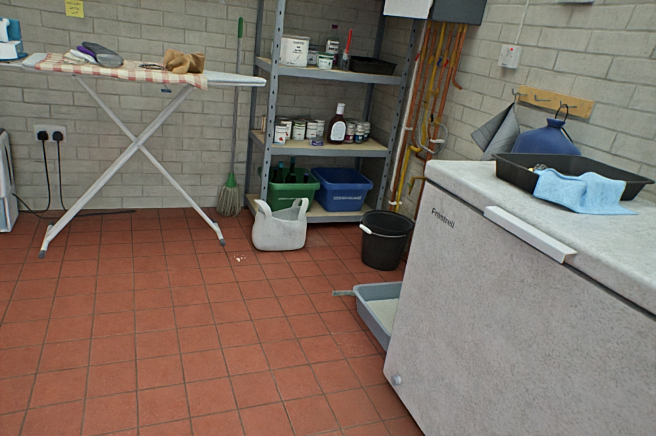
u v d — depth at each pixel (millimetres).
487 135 1966
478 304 1267
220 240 2603
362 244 2602
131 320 1914
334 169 3180
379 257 2522
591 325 966
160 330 1878
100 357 1705
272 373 1734
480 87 2213
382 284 2205
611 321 928
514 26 2022
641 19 1558
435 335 1445
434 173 1426
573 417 1013
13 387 1546
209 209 3025
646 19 1545
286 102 2965
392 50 2925
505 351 1182
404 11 2252
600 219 1137
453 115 2394
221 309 2053
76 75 2160
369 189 2966
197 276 2274
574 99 1741
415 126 2597
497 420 1214
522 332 1130
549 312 1058
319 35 2873
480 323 1261
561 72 1811
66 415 1467
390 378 1699
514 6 2022
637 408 897
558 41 1823
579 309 990
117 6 2465
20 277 2095
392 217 2685
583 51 1729
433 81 2448
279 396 1637
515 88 2019
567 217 1121
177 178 2918
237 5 2654
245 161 3024
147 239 2554
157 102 2709
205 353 1788
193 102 2775
